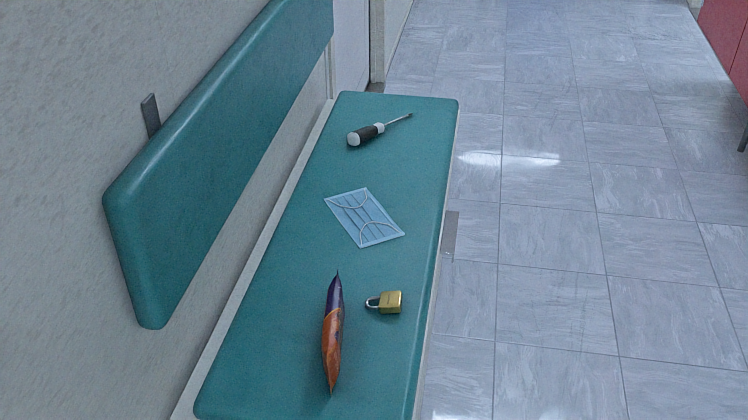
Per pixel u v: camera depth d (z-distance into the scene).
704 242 2.020
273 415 0.956
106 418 0.839
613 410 1.533
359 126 1.619
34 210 0.659
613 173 2.323
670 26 3.414
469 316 1.772
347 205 1.356
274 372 1.015
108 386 0.836
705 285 1.869
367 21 2.691
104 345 0.816
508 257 1.964
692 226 2.083
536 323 1.752
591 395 1.567
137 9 0.815
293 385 0.996
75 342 0.753
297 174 1.518
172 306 0.892
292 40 1.324
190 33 0.968
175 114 0.904
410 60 3.077
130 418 0.902
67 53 0.686
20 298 0.651
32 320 0.673
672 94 2.805
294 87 1.372
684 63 3.053
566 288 1.858
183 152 0.878
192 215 0.927
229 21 1.110
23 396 0.671
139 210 0.776
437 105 1.706
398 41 3.243
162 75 0.896
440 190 1.405
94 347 0.794
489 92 2.818
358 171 1.460
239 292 1.209
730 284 1.872
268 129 1.228
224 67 1.025
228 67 1.028
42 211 0.672
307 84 1.650
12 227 0.630
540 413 1.526
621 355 1.665
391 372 1.015
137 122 0.842
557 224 2.091
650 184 2.269
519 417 1.518
